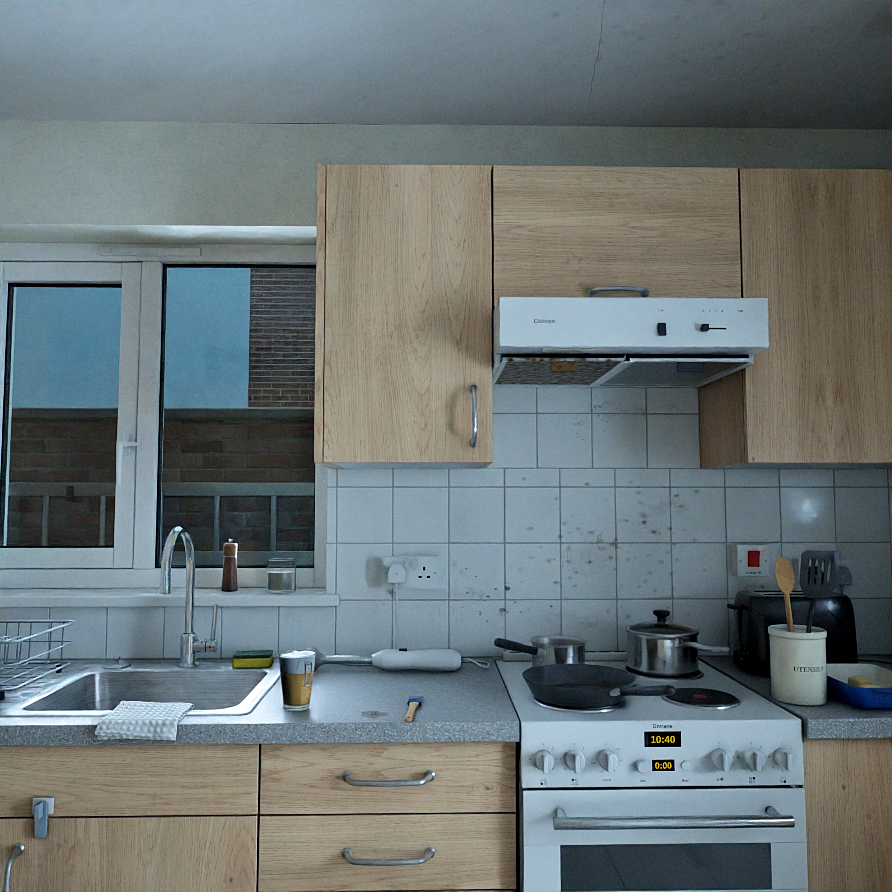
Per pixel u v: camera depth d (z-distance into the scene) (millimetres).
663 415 2149
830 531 2137
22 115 2147
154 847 1481
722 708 1580
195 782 1492
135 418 2274
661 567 2119
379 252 1841
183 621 2077
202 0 1655
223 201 2169
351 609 2090
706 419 2094
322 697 1659
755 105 2095
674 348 1711
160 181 2168
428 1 1659
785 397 1839
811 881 1506
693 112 2133
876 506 2145
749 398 1837
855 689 1557
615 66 1907
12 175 2160
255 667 1944
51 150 2167
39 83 1983
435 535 2110
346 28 1754
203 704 1910
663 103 2085
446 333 1830
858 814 1517
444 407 1818
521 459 2131
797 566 2093
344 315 1828
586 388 2149
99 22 1731
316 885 1483
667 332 1700
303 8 1682
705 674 1896
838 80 1971
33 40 1798
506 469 2128
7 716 1508
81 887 1473
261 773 1496
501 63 1894
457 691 1711
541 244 1852
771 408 1836
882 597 2127
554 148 2203
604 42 1808
